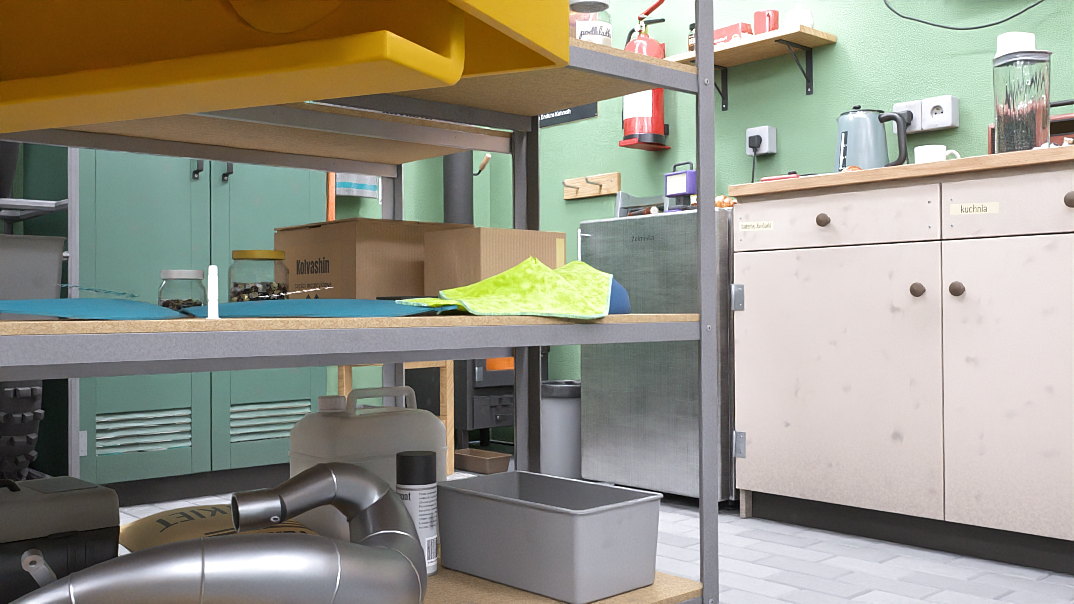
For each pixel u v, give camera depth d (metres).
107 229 2.912
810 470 2.574
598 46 1.424
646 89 1.669
